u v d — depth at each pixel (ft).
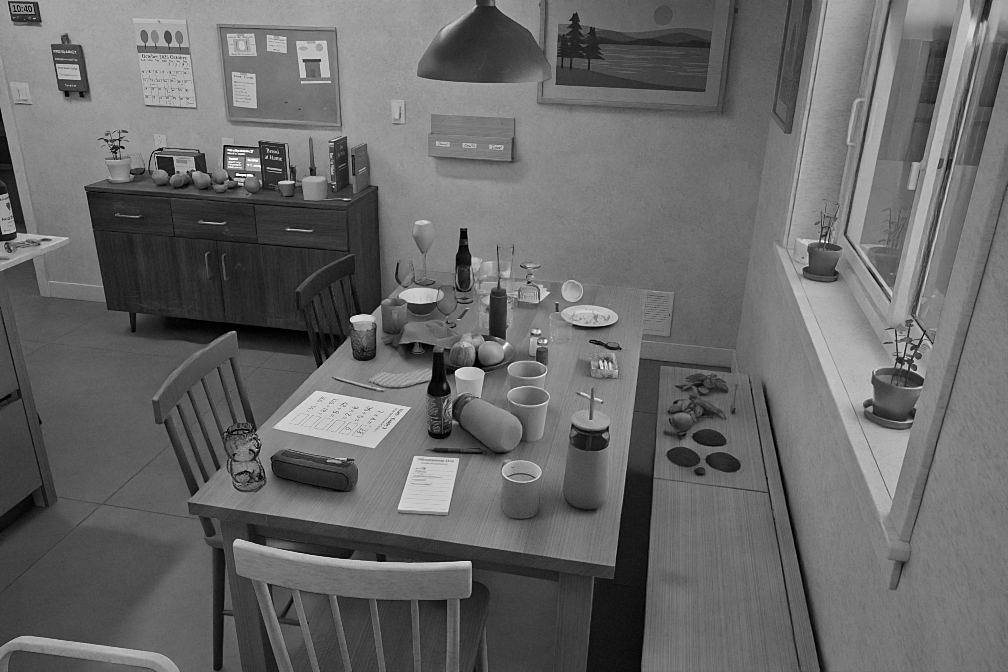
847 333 6.883
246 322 13.424
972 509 3.486
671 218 12.774
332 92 13.040
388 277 14.176
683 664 5.538
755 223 12.431
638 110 12.237
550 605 8.141
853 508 5.358
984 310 3.576
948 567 3.679
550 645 7.637
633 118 12.297
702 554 6.647
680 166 12.434
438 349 6.104
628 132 12.393
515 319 8.736
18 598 8.018
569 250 13.318
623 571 8.652
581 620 5.376
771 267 10.261
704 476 7.738
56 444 10.732
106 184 13.181
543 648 7.600
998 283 3.458
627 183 12.699
